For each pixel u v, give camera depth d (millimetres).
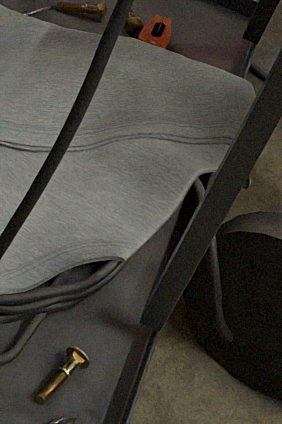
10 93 1035
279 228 979
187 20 1261
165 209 995
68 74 1069
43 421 831
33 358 868
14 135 1010
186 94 1112
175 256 828
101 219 973
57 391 854
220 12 1294
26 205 693
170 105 1092
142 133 1046
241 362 1074
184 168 1010
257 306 1023
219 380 1083
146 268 973
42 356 873
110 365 887
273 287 999
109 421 850
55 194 993
